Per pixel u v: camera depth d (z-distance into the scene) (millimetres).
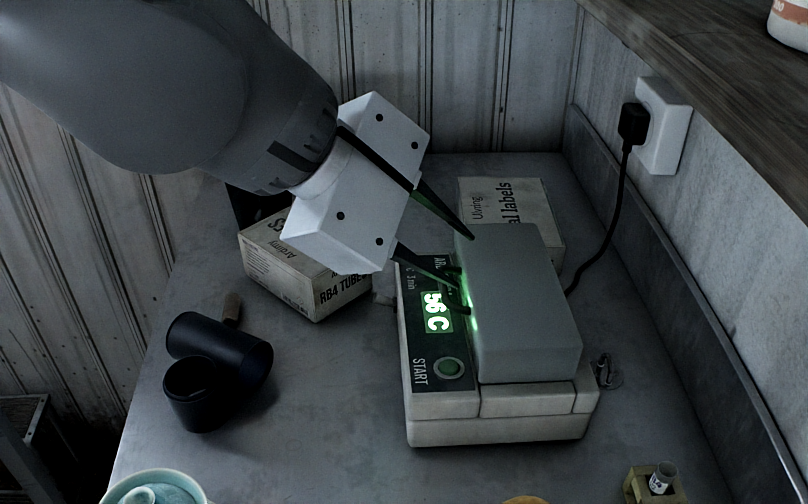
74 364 1392
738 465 518
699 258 598
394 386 653
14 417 1358
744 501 507
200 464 599
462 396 539
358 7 841
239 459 600
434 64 906
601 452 579
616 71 751
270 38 369
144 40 289
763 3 303
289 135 390
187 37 298
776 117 190
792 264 442
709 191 563
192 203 1090
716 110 221
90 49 283
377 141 456
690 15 280
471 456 587
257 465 594
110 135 322
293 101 382
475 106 957
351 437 611
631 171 748
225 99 329
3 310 1266
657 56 264
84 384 1442
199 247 849
